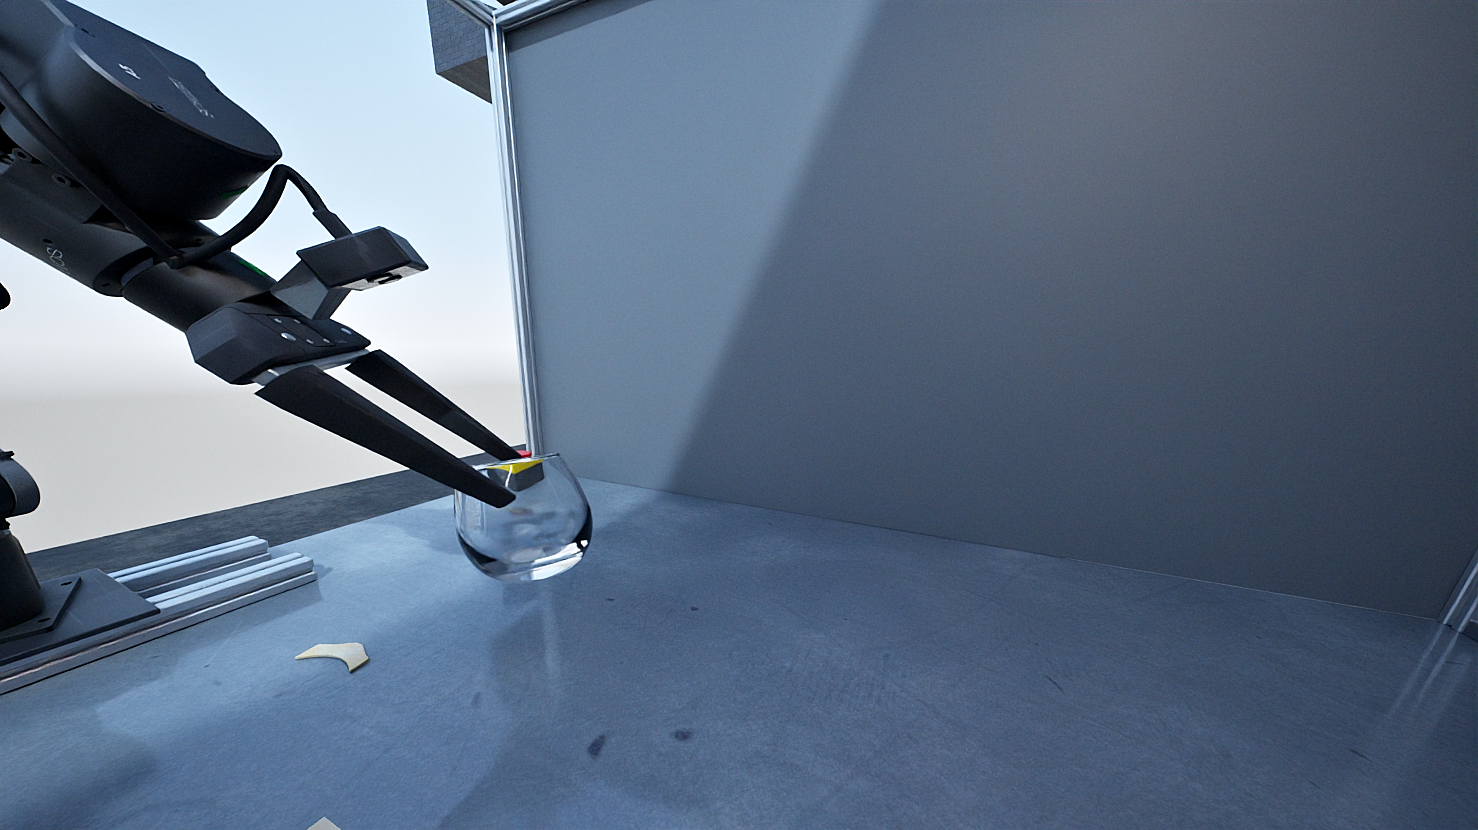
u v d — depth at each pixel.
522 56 0.635
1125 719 0.281
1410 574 0.391
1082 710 0.288
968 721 0.278
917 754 0.255
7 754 0.248
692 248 0.597
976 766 0.248
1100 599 0.418
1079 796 0.232
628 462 0.735
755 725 0.273
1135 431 0.447
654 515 0.614
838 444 0.578
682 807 0.224
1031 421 0.482
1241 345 0.401
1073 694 0.301
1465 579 0.375
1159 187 0.398
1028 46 0.412
